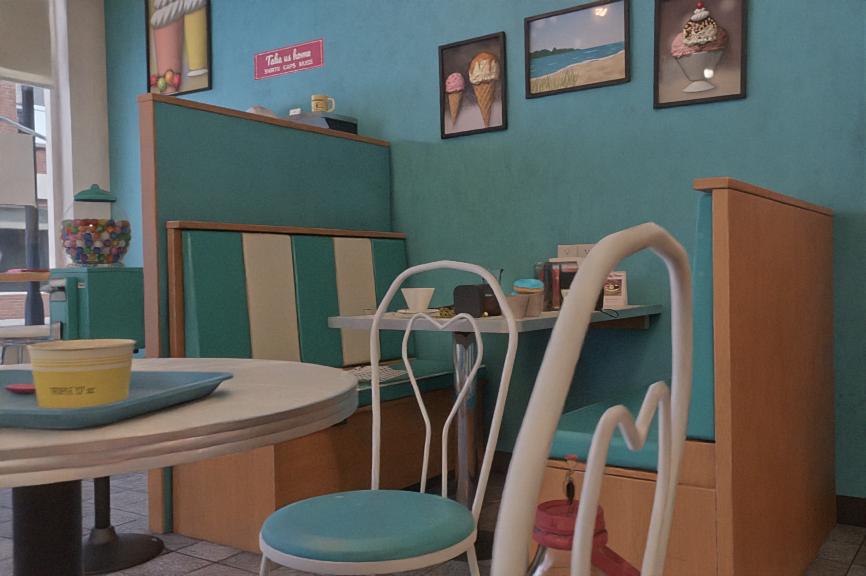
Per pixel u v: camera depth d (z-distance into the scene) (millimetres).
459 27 3700
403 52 3880
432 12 3781
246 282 3049
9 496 3426
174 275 2844
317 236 3387
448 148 3750
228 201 3113
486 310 2504
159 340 2852
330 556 1296
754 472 1951
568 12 3384
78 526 1014
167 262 2885
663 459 592
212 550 2684
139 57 5002
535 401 365
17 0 4827
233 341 2960
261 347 3068
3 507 3261
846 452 2854
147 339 2882
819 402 2631
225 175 3101
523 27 3517
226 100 4579
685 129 3136
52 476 671
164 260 2875
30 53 4882
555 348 375
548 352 377
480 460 3661
